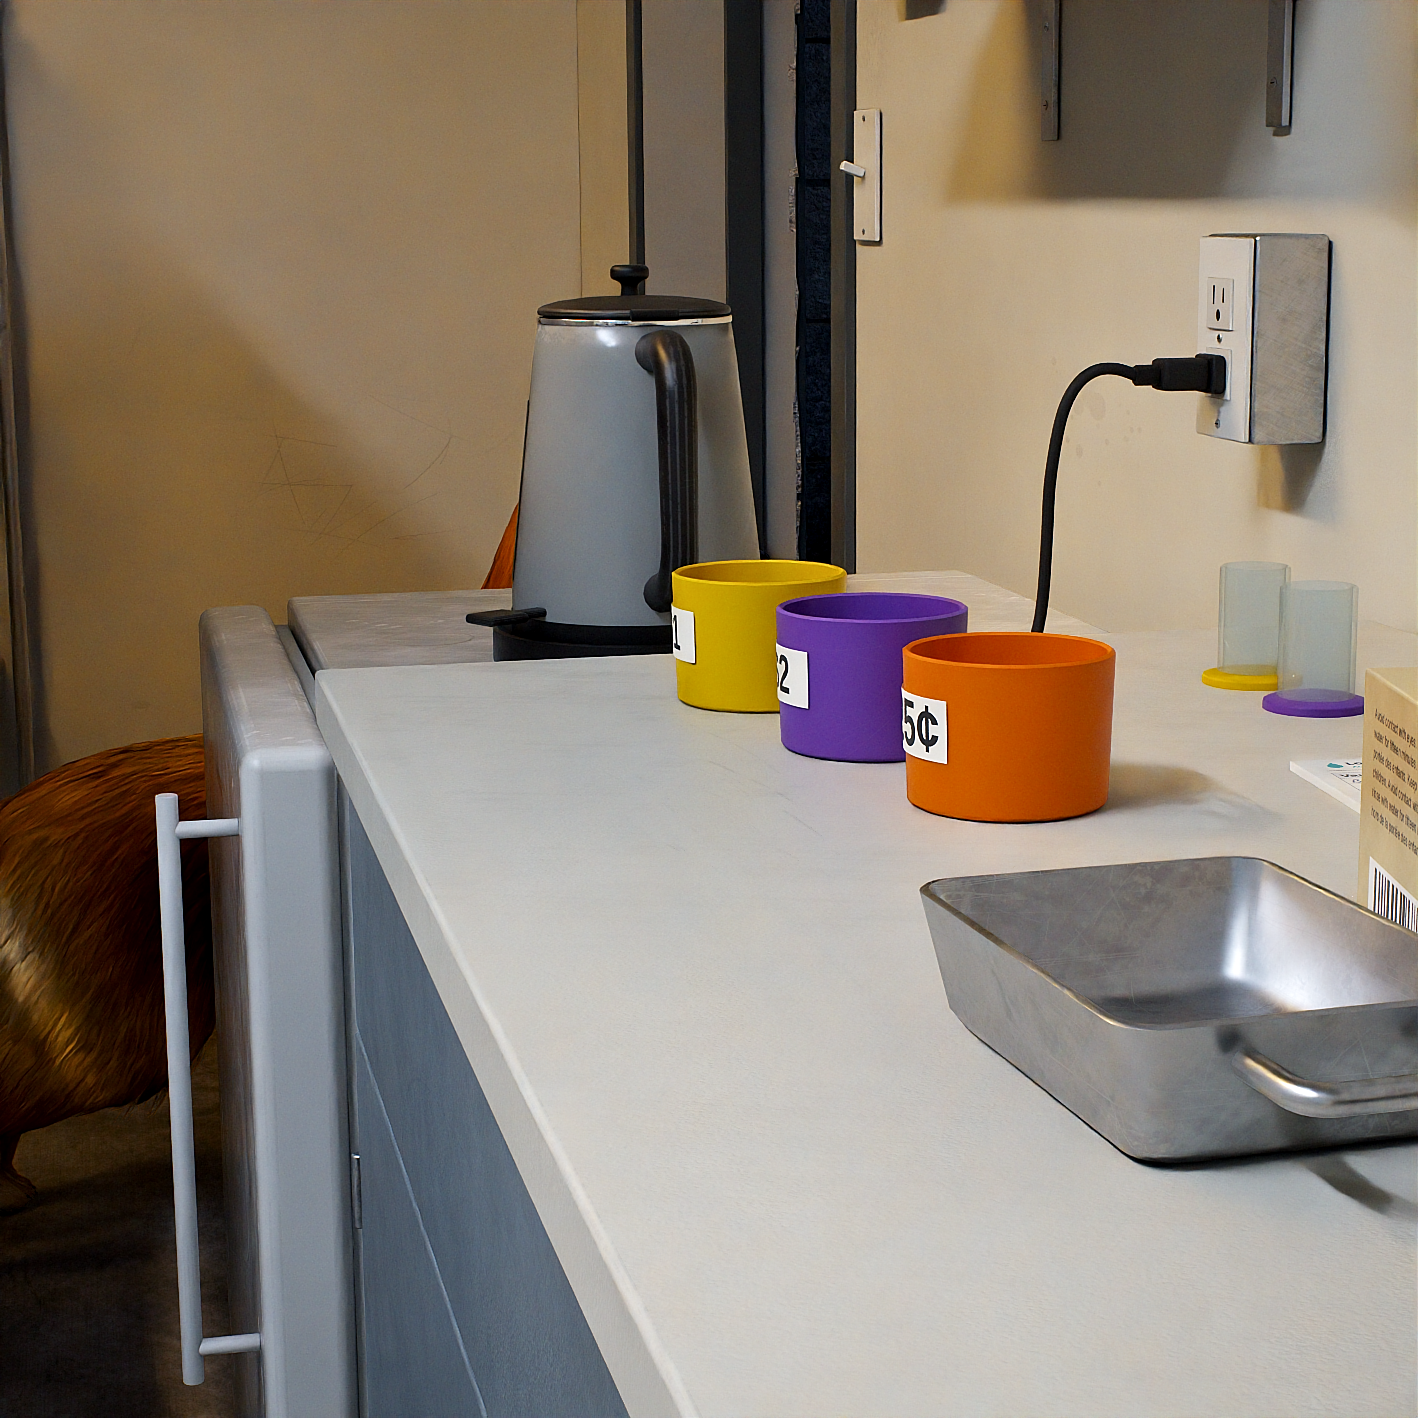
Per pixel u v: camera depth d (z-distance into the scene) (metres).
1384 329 1.480
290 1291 1.498
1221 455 1.703
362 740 1.194
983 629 1.799
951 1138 0.684
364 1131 1.373
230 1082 1.791
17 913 2.856
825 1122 0.697
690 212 3.420
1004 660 1.088
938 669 1.022
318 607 1.924
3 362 3.669
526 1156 0.726
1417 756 0.772
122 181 3.705
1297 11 1.566
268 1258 1.495
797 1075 0.734
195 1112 3.442
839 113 2.474
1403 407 1.463
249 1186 1.583
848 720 1.131
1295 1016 0.651
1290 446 1.604
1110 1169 0.661
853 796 1.074
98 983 2.879
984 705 1.015
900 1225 0.627
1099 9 1.867
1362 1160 0.666
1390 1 1.455
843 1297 0.586
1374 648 1.408
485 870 0.961
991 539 2.149
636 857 0.978
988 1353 0.557
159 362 3.758
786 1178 0.657
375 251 3.796
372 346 3.819
